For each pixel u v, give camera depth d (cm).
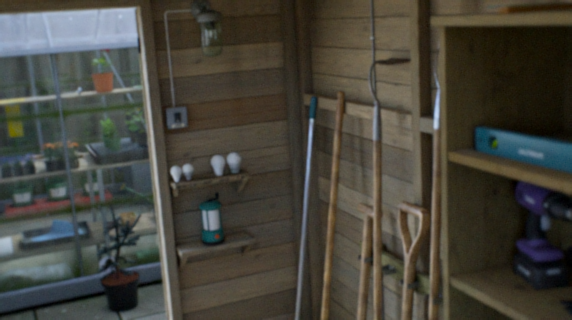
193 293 295.0
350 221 277.0
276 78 293.7
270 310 311.6
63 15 670.0
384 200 249.7
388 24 230.8
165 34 271.5
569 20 108.8
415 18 208.2
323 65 279.6
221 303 301.1
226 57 283.2
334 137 259.3
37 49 402.5
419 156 216.7
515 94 150.6
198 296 296.2
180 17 272.9
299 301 291.2
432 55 210.5
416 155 218.2
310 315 315.3
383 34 234.6
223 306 301.8
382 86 239.9
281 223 306.4
